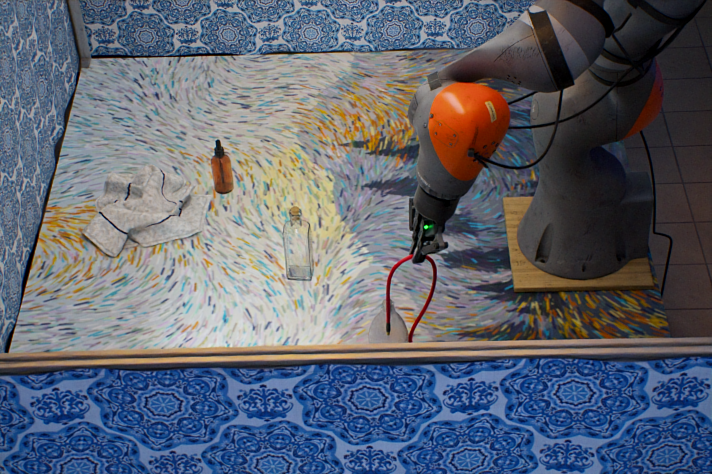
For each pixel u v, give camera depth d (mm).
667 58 4727
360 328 2567
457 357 1268
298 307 2615
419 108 2079
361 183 2888
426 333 2551
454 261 2696
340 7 3176
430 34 3230
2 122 2584
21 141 2706
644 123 2434
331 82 3166
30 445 1341
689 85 4606
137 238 2761
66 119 4593
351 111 3080
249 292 2651
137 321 2603
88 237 2765
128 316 2614
